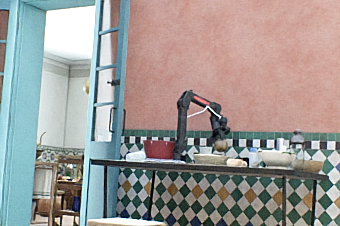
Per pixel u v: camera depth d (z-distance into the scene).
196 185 4.065
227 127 3.885
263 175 3.393
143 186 4.281
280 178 3.764
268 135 3.839
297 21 3.834
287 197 3.728
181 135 3.757
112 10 4.477
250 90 3.947
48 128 12.571
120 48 4.286
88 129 4.531
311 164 3.429
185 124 3.775
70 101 13.060
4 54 5.174
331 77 3.679
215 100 4.071
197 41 4.198
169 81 4.278
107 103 4.360
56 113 12.798
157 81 4.331
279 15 3.903
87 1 5.044
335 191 3.580
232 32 4.065
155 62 4.359
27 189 5.232
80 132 12.816
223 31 4.101
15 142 5.100
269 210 3.778
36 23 5.329
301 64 3.787
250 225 3.831
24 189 5.199
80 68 13.017
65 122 13.064
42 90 12.402
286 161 3.104
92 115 4.509
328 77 3.688
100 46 4.580
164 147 3.859
